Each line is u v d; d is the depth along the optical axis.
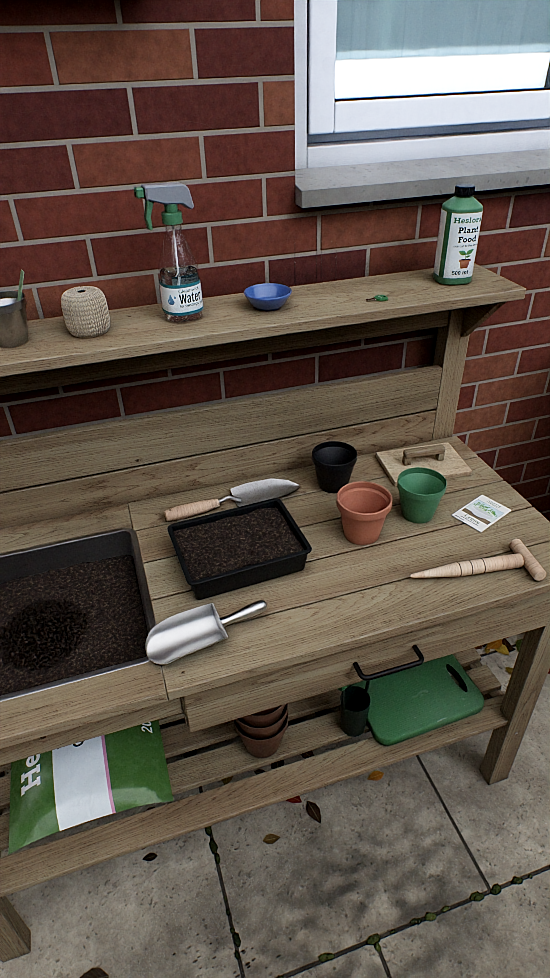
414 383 1.431
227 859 1.508
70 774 1.285
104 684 0.980
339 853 1.513
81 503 1.332
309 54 1.121
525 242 1.392
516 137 1.333
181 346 1.048
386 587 1.139
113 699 0.958
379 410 1.444
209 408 1.300
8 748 0.961
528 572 1.162
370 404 1.426
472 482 1.400
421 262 1.339
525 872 1.469
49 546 1.254
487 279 1.254
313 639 1.044
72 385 1.249
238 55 1.019
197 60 1.005
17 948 1.330
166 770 1.335
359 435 1.468
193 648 1.028
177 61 0.997
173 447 1.325
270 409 1.348
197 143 1.073
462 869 1.478
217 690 1.023
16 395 1.225
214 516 1.232
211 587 1.109
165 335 1.052
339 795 1.629
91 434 1.247
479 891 1.439
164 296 1.075
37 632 1.134
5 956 1.333
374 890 1.446
